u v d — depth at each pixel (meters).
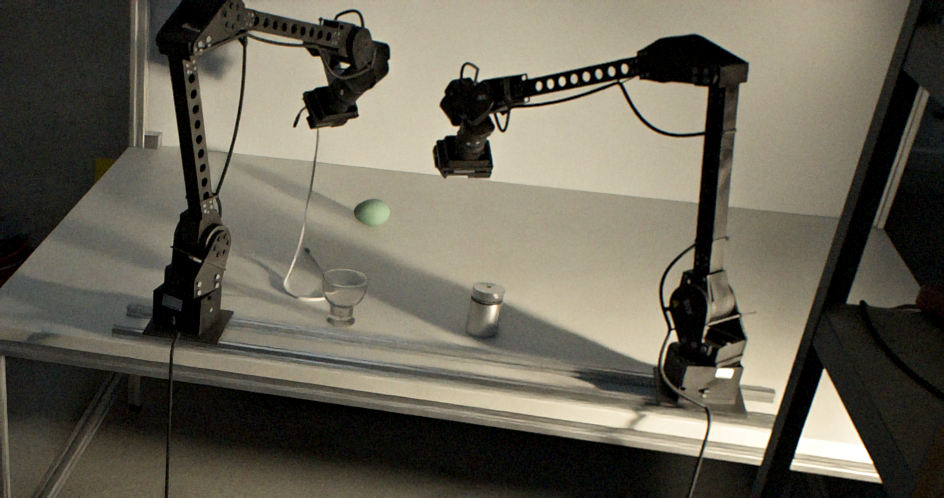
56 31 3.873
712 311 2.061
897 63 1.337
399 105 3.077
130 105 3.203
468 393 2.183
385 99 3.079
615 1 2.845
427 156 3.123
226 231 2.240
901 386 1.316
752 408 2.157
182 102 2.082
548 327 2.408
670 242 2.799
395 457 3.477
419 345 2.280
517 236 2.804
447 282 2.576
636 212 2.955
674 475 3.438
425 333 2.370
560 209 2.957
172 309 2.278
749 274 2.657
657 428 2.129
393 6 2.967
